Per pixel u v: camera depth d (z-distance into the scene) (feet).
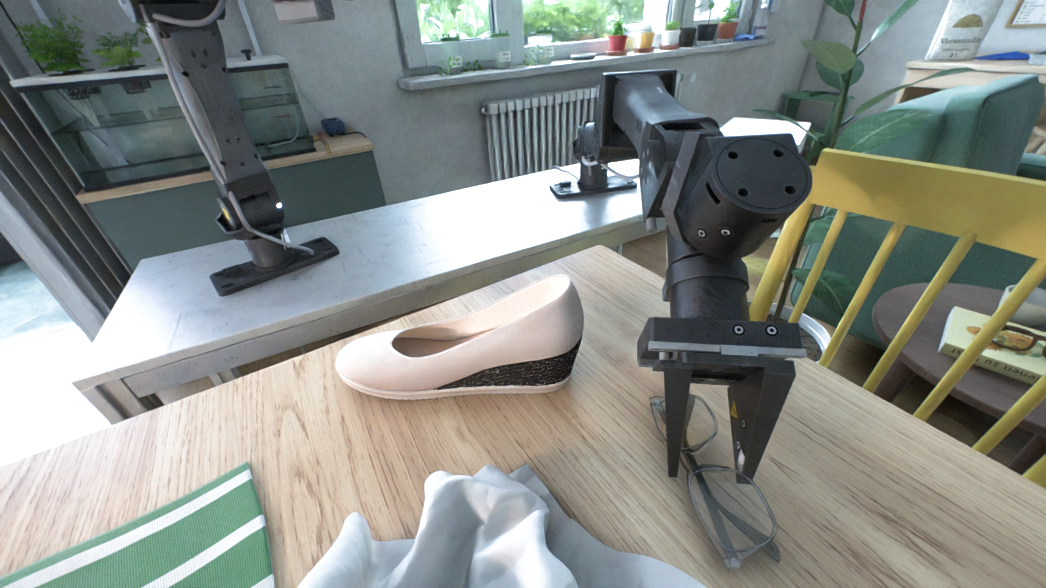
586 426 1.184
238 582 0.884
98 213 3.756
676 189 0.936
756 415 0.906
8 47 3.450
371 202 5.040
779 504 0.972
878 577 0.840
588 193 2.873
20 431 4.410
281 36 4.745
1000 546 0.875
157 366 1.667
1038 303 2.628
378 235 2.501
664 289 1.323
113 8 3.983
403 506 1.014
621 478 1.046
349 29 5.057
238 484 1.074
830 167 1.887
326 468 1.113
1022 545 0.875
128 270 4.458
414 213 2.765
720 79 9.023
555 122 6.837
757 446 0.933
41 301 6.623
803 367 1.332
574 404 1.253
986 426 3.865
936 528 0.911
